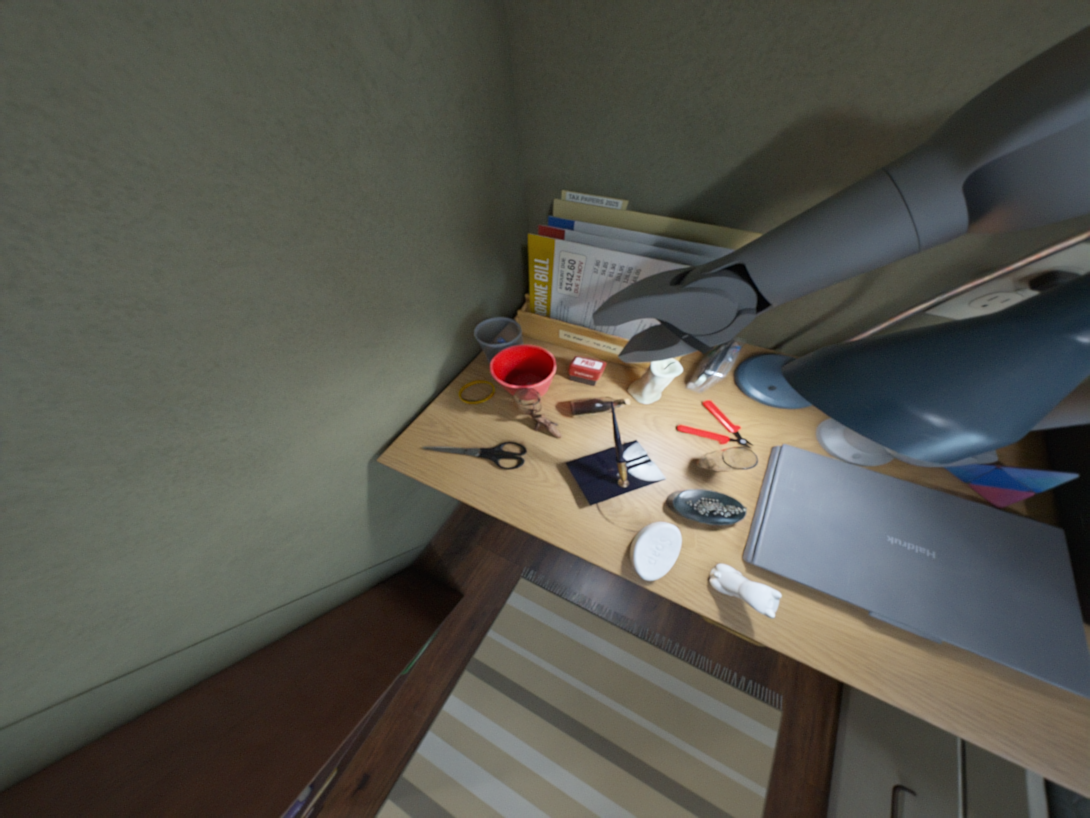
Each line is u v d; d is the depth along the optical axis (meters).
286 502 0.364
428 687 0.834
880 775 0.640
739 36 0.231
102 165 0.143
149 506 0.239
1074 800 0.467
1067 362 0.123
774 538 0.345
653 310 0.222
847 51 0.218
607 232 0.375
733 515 0.362
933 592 0.313
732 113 0.272
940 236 0.136
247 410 0.264
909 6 0.194
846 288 0.379
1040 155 0.107
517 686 0.823
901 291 0.357
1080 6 0.174
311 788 0.494
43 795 0.263
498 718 0.792
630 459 0.410
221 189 0.180
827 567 0.328
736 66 0.245
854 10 0.202
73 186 0.140
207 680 0.406
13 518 0.180
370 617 0.663
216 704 0.383
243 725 0.373
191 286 0.192
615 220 0.379
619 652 0.850
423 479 0.428
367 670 0.526
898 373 0.149
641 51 0.258
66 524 0.202
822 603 0.334
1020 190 0.118
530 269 0.421
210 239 0.187
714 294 0.192
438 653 0.872
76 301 0.158
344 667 0.513
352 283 0.283
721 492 0.400
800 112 0.255
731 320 0.203
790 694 0.794
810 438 0.434
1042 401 0.130
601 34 0.258
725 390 0.482
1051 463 0.396
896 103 0.231
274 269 0.225
